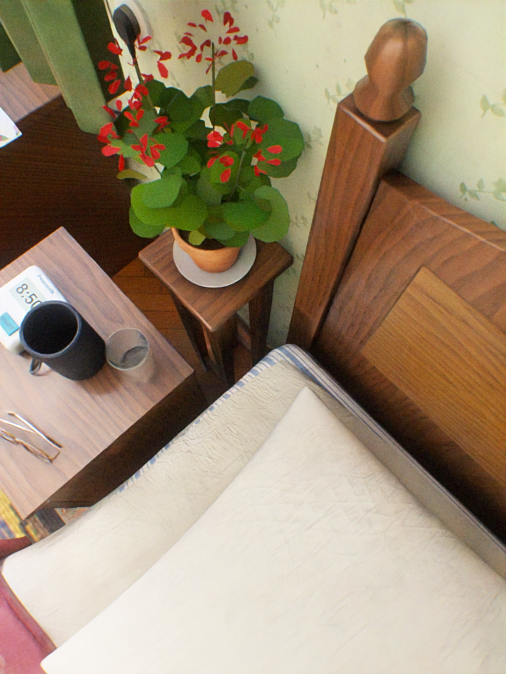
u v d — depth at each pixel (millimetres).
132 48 752
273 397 825
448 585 615
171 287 775
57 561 752
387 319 626
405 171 505
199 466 786
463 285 468
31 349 704
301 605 595
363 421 838
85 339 732
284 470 681
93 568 740
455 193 472
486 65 363
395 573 612
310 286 721
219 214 583
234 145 611
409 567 618
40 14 439
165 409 905
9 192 1042
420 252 485
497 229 410
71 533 781
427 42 349
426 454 868
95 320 862
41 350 769
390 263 540
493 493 754
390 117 390
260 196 551
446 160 453
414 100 435
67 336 845
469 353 532
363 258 577
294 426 720
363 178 452
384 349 695
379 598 597
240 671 574
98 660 615
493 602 619
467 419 643
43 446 789
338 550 621
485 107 386
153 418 891
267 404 820
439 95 412
